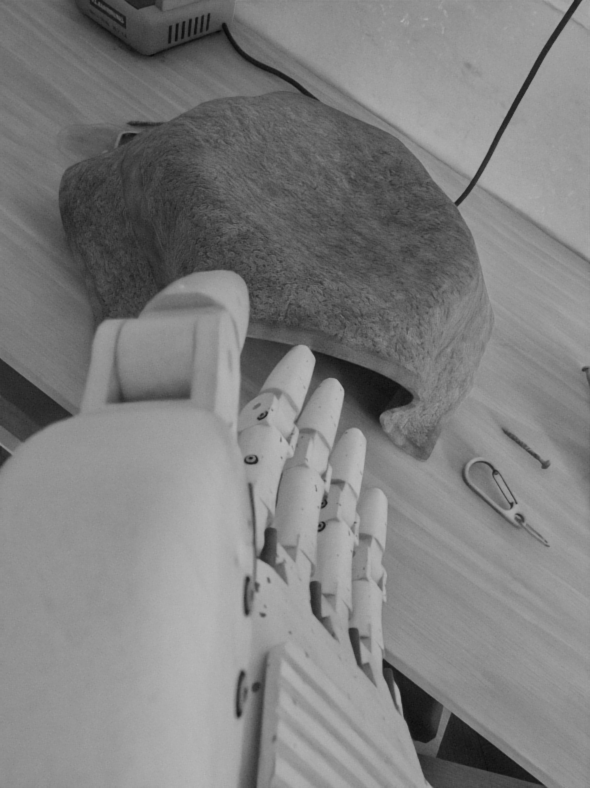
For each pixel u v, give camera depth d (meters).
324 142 0.395
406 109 0.626
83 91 0.481
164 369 0.053
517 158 0.594
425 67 0.584
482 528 0.369
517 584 0.354
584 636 0.350
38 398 0.646
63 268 0.373
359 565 0.154
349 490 0.163
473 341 0.405
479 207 0.591
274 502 0.117
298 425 0.162
